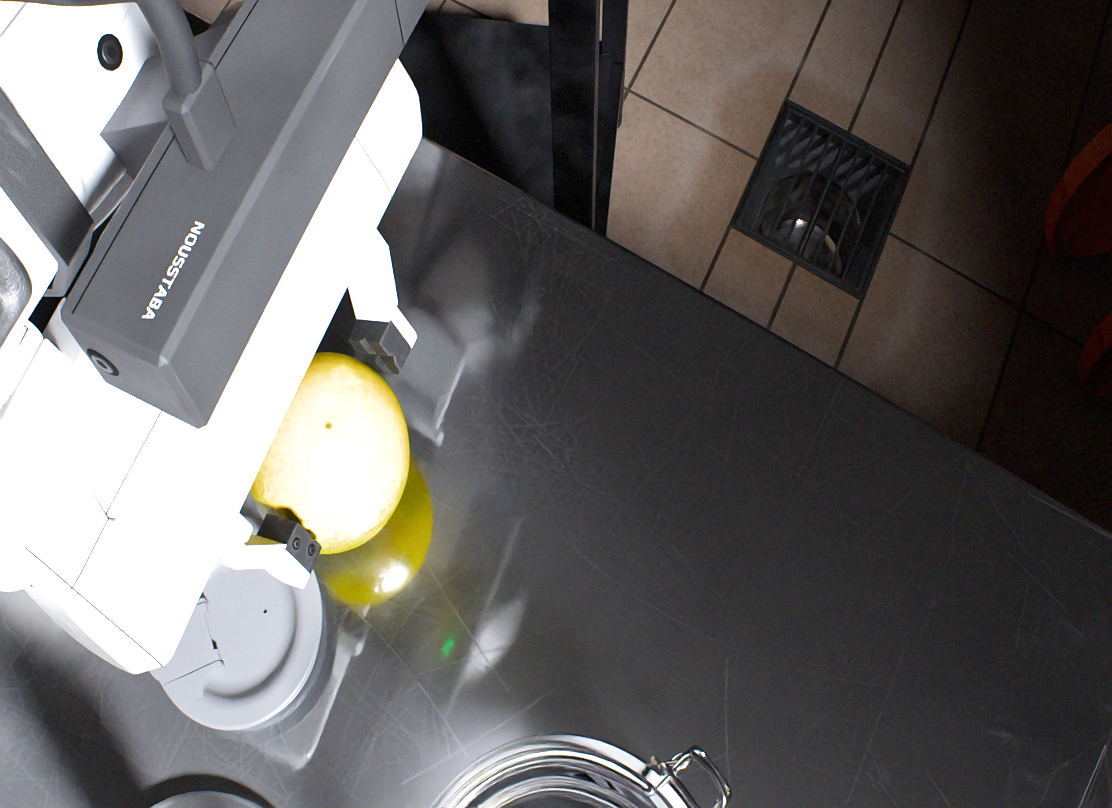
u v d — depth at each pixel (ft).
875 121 5.055
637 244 4.857
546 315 1.559
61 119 0.853
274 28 0.796
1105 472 4.502
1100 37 5.235
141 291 0.710
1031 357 4.673
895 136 5.029
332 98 0.800
